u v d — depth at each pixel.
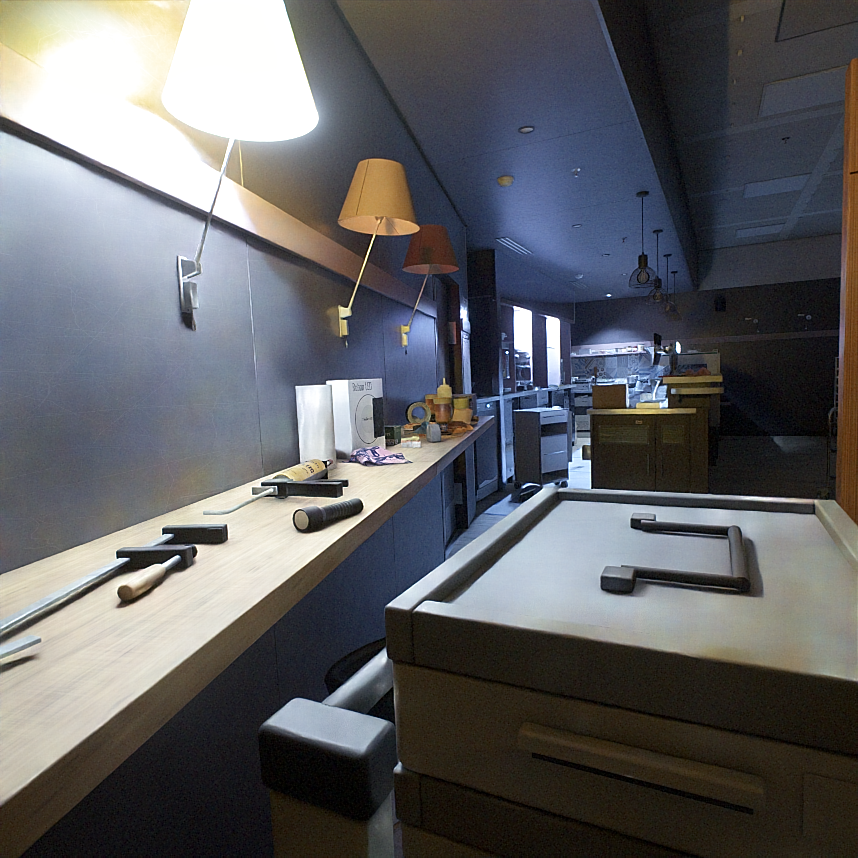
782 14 3.352
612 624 0.351
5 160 0.784
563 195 4.325
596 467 4.572
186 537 0.868
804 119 4.837
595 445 4.558
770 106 4.527
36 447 0.821
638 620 0.355
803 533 0.517
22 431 0.800
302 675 1.657
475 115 2.922
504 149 3.384
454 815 0.357
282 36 1.025
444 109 2.841
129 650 0.522
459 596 0.406
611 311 10.980
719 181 6.389
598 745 0.303
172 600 0.640
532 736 0.316
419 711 0.361
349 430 1.706
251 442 1.407
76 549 0.865
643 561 0.462
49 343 0.846
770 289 9.807
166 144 1.090
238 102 1.086
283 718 0.423
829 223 8.610
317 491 1.102
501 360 6.242
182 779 1.121
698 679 0.285
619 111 2.950
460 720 0.348
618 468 4.498
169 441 1.106
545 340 8.279
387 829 0.411
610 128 3.154
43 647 0.536
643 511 0.621
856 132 1.576
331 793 0.390
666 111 4.530
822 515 0.542
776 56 3.818
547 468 6.147
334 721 0.417
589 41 2.308
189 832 1.138
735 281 10.023
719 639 0.326
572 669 0.314
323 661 1.807
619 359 10.996
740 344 10.088
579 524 0.581
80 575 0.742
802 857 0.273
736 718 0.280
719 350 10.242
